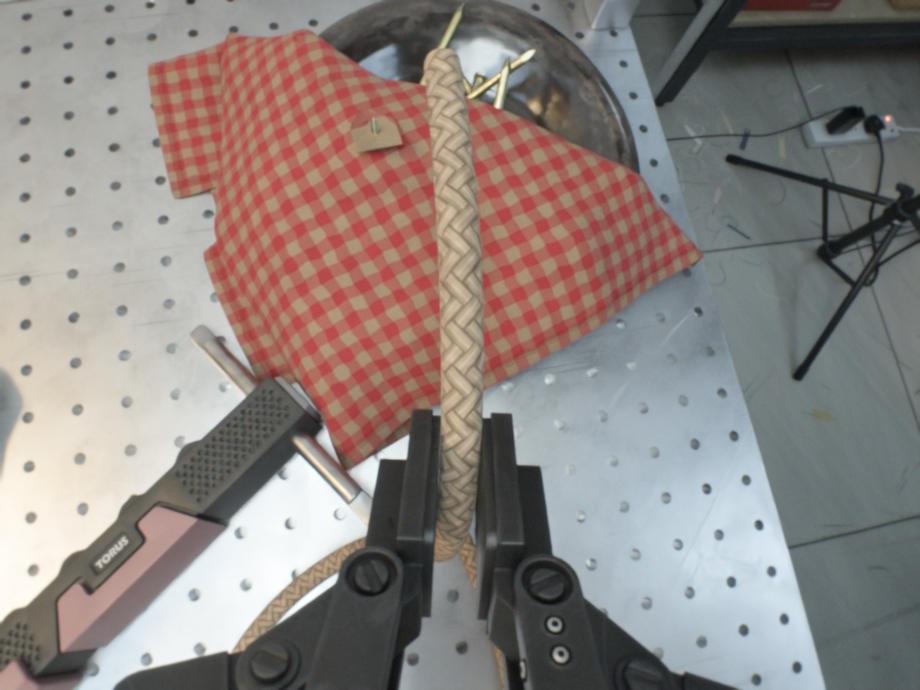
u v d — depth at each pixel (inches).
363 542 10.08
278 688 3.64
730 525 12.55
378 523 4.78
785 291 47.71
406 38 12.82
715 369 13.41
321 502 11.77
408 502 4.57
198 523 10.12
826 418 45.27
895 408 46.21
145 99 13.54
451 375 5.07
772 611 12.19
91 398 11.77
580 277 11.19
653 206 12.43
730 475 12.83
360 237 10.96
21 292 12.13
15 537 10.98
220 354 11.74
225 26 14.26
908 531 43.77
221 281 12.49
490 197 10.90
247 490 10.90
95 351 12.01
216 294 12.74
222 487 10.27
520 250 11.05
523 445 12.50
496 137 10.92
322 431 12.12
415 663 11.31
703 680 3.87
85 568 9.91
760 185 50.07
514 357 11.21
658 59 52.21
